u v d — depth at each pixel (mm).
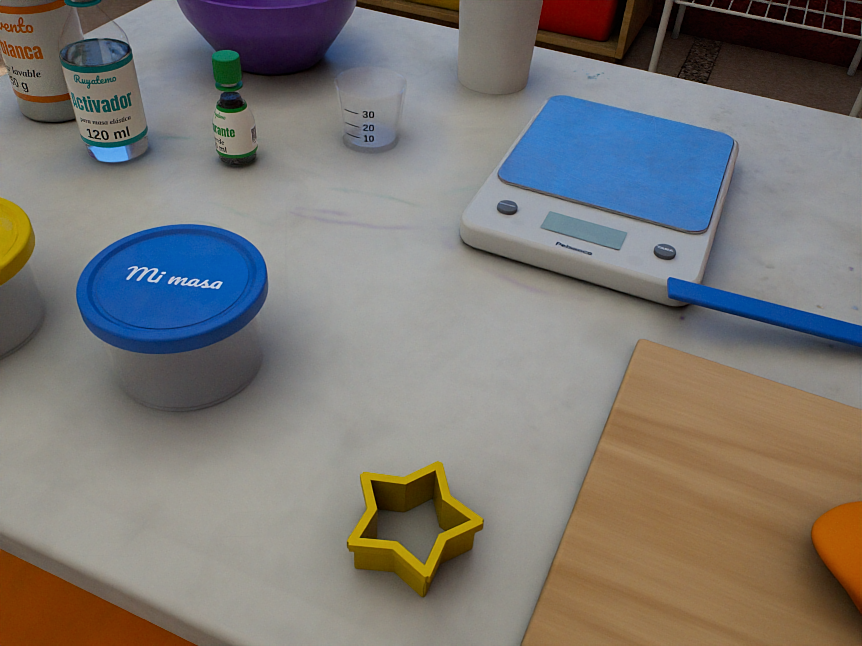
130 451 372
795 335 456
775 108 667
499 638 314
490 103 649
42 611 561
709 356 439
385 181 554
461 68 664
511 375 421
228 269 389
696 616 316
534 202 510
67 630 552
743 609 319
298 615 316
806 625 315
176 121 602
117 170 548
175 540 338
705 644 308
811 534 328
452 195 545
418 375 417
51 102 577
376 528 339
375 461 375
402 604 322
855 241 528
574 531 342
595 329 451
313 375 414
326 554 337
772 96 1956
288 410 395
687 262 470
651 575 328
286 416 392
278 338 433
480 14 618
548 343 441
